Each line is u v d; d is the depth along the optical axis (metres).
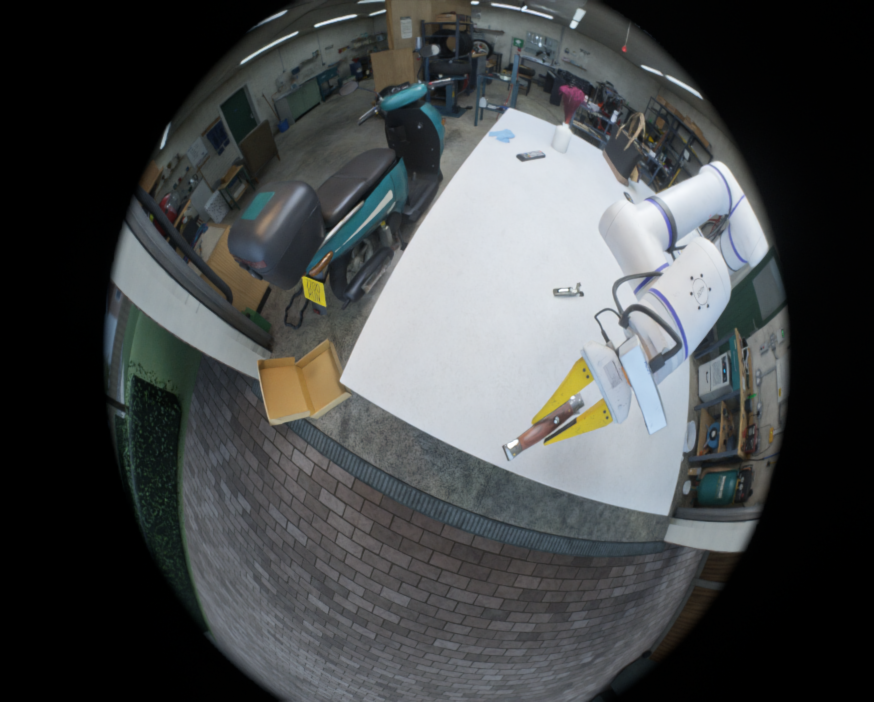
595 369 0.251
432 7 0.961
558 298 0.678
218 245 0.908
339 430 1.393
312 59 2.116
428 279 0.688
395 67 1.666
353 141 2.344
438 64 1.664
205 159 1.467
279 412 1.151
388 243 1.510
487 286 0.683
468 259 0.708
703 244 0.128
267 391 1.143
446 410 0.591
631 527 1.148
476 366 0.620
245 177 2.110
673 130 1.268
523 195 0.805
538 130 1.023
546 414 0.301
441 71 1.752
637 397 0.171
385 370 0.616
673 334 0.139
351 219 0.967
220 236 0.912
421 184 1.618
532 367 0.620
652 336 0.188
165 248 0.352
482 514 1.265
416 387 0.605
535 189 0.821
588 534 1.181
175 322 0.544
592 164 0.949
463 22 1.192
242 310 1.374
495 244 0.727
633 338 0.175
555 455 0.557
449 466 1.349
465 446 0.567
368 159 1.021
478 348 0.633
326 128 2.629
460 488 1.312
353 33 2.231
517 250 0.722
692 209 0.199
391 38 1.196
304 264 0.766
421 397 0.599
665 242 0.257
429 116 1.088
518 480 1.320
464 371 0.617
